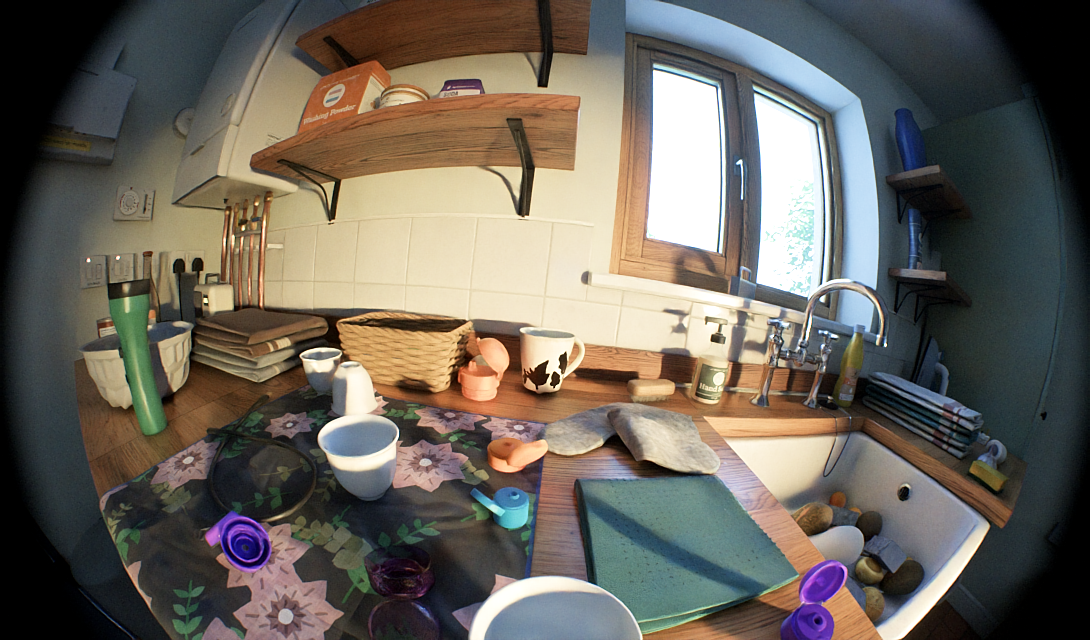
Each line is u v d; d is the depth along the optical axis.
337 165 0.446
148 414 0.110
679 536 0.189
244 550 0.092
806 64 0.387
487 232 0.562
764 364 0.503
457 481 0.248
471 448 0.307
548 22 0.349
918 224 0.357
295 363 0.420
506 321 0.599
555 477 0.277
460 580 0.144
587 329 0.594
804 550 0.150
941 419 0.239
